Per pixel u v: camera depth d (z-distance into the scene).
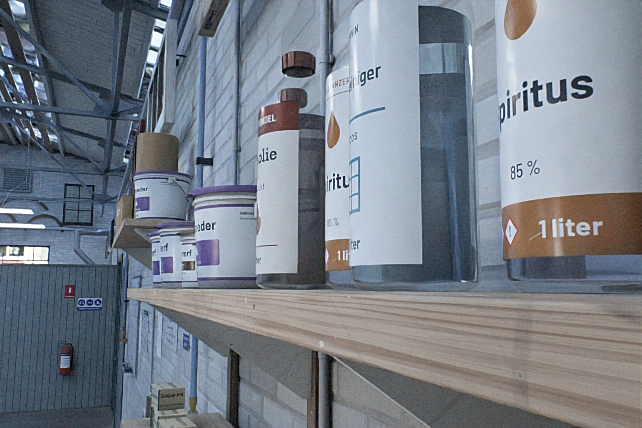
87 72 9.089
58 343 9.165
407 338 0.169
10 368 8.895
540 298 0.122
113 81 6.144
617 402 0.102
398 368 0.173
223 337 0.931
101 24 7.341
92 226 15.051
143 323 4.409
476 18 0.627
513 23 0.283
